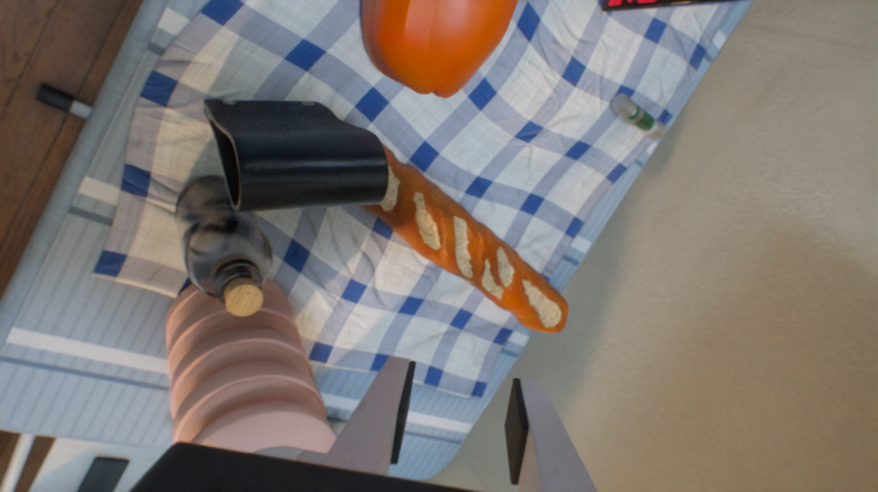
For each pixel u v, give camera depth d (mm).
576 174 453
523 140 417
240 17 304
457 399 501
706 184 528
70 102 1032
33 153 1063
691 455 457
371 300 417
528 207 446
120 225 320
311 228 372
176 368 306
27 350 327
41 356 332
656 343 509
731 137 526
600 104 435
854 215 435
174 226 333
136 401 370
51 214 307
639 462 484
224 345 299
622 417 508
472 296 458
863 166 442
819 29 503
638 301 536
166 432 389
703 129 549
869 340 402
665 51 441
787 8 531
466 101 384
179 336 320
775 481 412
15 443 1273
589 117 435
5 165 1052
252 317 326
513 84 394
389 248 405
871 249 419
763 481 417
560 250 479
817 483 394
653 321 518
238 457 109
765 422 429
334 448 137
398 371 184
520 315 458
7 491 376
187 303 340
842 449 391
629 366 520
